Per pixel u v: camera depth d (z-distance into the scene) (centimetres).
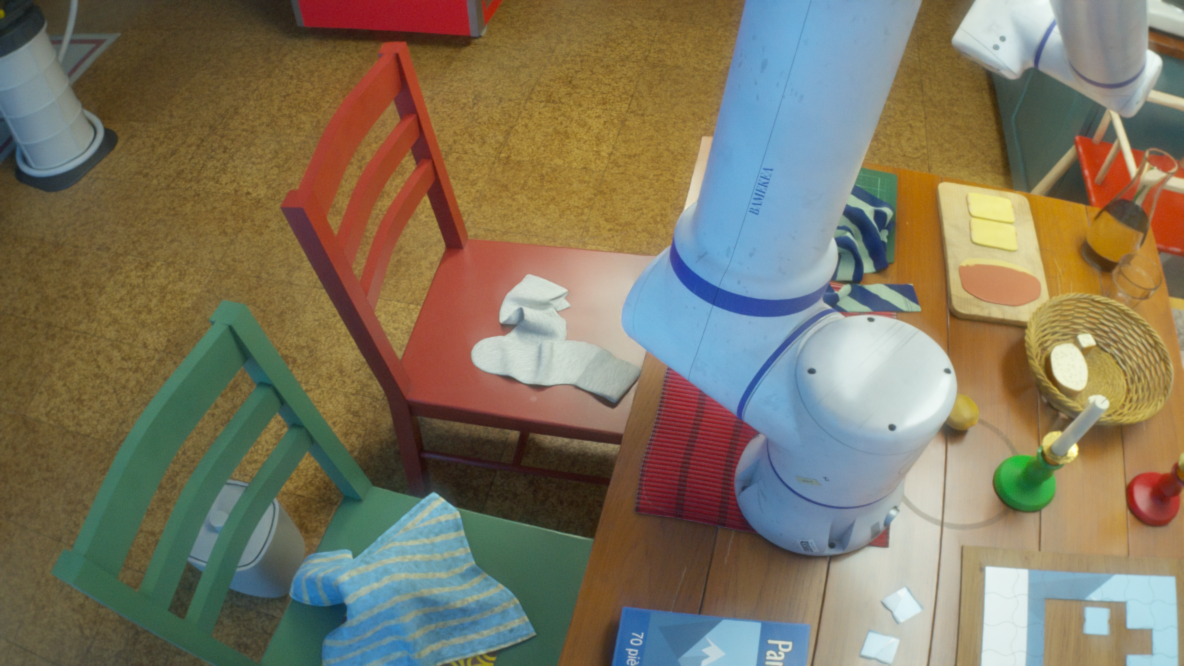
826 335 83.7
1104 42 68.2
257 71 285.1
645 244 229.8
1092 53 73.0
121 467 83.6
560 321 154.9
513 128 260.7
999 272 123.9
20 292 220.9
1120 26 63.5
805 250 78.5
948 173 249.2
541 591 124.8
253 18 309.5
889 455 79.3
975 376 114.1
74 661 153.9
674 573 97.1
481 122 262.8
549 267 165.4
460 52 287.9
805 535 94.9
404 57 132.0
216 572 100.5
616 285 162.5
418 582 118.1
